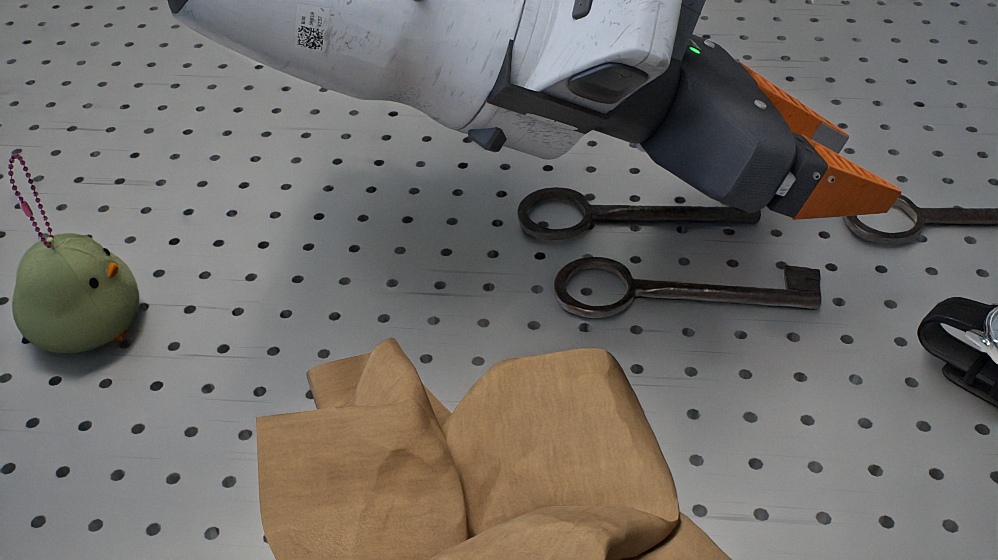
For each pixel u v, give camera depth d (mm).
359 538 369
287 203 566
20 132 626
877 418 444
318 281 519
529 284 512
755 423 444
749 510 412
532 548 326
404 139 607
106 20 725
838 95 626
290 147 605
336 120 624
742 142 419
